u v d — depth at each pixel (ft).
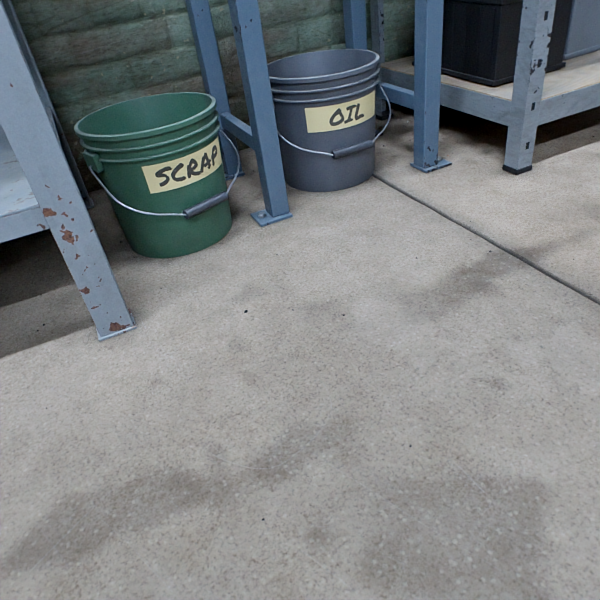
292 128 3.381
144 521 1.699
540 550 1.469
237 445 1.905
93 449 1.975
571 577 1.402
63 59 3.620
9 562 1.640
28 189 2.278
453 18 3.677
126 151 2.662
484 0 3.354
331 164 3.475
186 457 1.890
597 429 1.771
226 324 2.512
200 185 2.936
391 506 1.634
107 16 3.603
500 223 2.969
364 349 2.244
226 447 1.904
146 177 2.774
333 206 3.412
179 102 3.240
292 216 3.356
